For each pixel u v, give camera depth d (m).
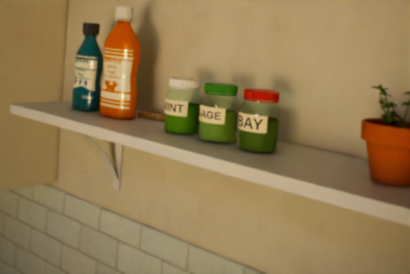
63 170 1.557
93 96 1.266
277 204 1.102
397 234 0.946
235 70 1.172
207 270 1.204
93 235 1.456
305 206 1.061
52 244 1.575
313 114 1.053
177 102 1.065
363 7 0.991
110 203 1.426
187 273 1.243
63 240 1.540
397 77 0.950
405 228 0.938
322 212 1.038
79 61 1.278
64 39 1.550
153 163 1.327
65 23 1.547
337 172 0.862
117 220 1.395
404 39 0.943
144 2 1.353
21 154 1.479
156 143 0.982
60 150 1.567
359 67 0.994
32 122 1.496
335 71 1.024
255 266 1.134
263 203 1.123
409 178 0.799
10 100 1.440
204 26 1.229
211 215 1.210
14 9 1.425
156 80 1.323
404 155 0.787
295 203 1.075
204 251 1.212
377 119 0.866
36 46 1.484
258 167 0.855
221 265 1.180
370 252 0.977
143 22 1.354
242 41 1.161
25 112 1.253
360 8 0.994
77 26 1.523
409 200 0.734
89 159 1.483
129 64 1.184
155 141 0.991
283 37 1.097
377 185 0.800
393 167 0.794
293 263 1.077
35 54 1.484
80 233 1.491
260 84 1.131
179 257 1.258
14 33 1.431
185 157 0.937
